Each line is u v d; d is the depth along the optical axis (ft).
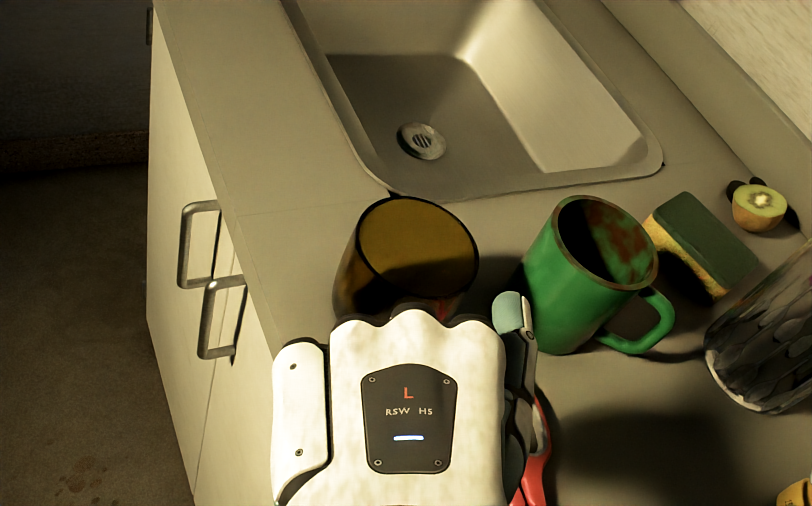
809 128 2.278
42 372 4.035
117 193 5.045
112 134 4.962
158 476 3.890
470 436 0.609
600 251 1.578
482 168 2.602
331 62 2.715
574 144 2.559
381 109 2.628
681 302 1.833
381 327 0.730
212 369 2.456
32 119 4.583
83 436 3.886
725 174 2.340
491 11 2.858
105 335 4.321
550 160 2.676
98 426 3.951
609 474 1.413
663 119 2.435
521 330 0.848
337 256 1.543
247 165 1.628
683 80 2.600
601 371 1.585
